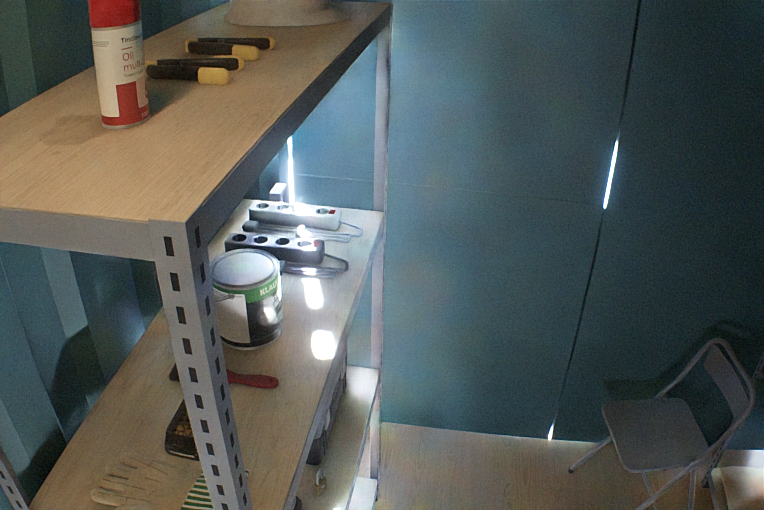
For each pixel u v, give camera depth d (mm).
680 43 1870
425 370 2694
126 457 994
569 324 2479
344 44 1128
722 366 2213
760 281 2261
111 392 1170
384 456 2719
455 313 2523
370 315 2583
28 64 867
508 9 1905
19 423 920
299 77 933
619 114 2027
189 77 907
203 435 676
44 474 990
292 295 1488
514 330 2528
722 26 1815
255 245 1595
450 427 2852
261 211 1755
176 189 597
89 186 600
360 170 2262
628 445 2204
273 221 1766
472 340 2580
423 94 2090
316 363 1289
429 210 2307
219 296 1255
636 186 2147
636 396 2627
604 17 1871
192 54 1062
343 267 1601
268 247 1593
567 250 2314
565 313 2455
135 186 601
